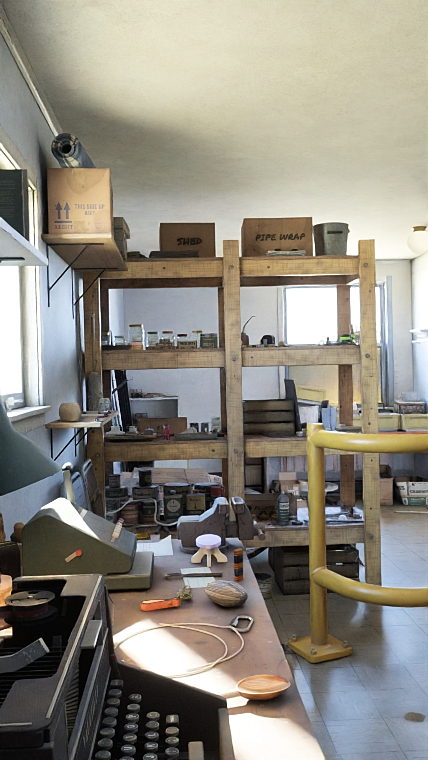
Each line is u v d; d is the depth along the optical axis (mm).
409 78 2666
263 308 7127
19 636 753
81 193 2791
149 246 6078
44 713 451
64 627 755
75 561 1484
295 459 7151
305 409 6624
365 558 3942
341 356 3943
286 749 859
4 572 1559
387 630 3488
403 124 3171
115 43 2326
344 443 2972
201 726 766
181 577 1590
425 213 5029
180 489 4245
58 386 3074
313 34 2297
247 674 1074
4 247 1430
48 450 2800
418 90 2784
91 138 3258
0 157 2200
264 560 4825
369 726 2559
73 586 719
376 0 2093
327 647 3203
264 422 4421
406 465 7239
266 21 2204
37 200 2621
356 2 2102
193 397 7102
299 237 4100
